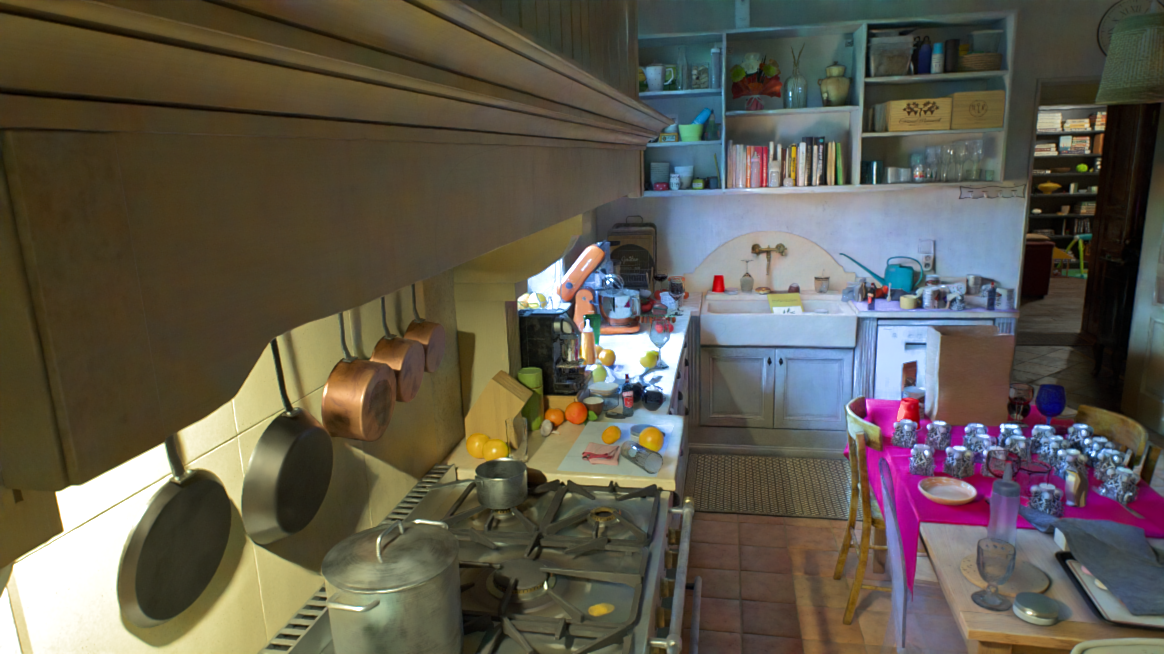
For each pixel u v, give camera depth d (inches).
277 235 17.44
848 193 183.07
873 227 183.74
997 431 108.48
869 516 108.82
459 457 91.16
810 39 176.92
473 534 72.60
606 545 70.48
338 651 51.14
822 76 178.24
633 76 84.62
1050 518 80.23
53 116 11.01
